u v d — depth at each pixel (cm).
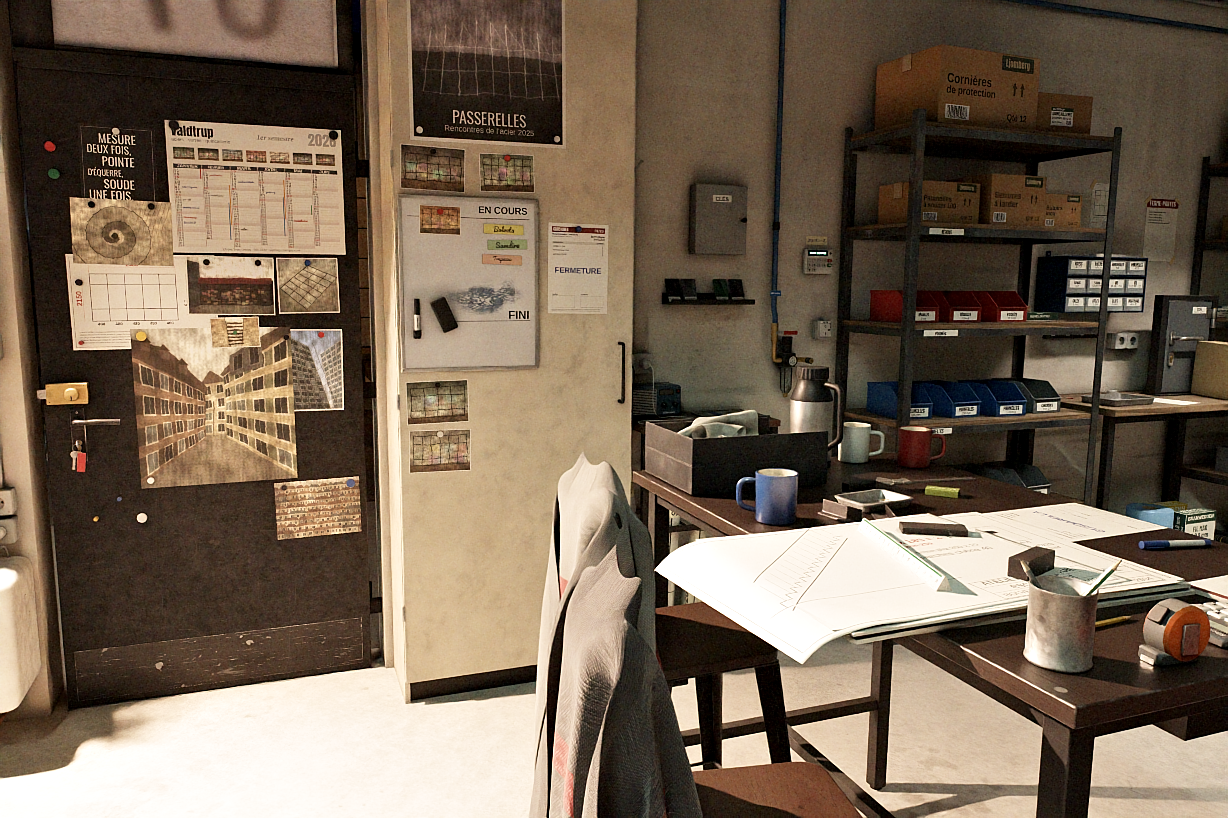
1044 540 152.1
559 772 118.3
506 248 286.4
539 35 282.1
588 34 287.6
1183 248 439.4
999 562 139.7
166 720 285.8
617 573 114.9
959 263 392.5
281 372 300.5
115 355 282.5
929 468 222.6
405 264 276.1
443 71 273.3
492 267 285.8
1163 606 107.5
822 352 373.6
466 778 253.7
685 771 105.2
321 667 318.4
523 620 306.5
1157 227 431.2
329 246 300.7
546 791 122.7
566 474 187.3
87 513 285.6
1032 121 346.8
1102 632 117.6
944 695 307.5
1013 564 132.3
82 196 273.6
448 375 286.2
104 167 274.6
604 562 120.1
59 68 266.0
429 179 276.0
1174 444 448.0
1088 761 102.7
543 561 306.3
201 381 292.2
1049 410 373.5
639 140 332.9
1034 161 397.6
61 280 274.6
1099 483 378.5
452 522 293.1
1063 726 101.9
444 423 287.8
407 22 267.7
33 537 279.9
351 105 297.3
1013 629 118.4
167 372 288.3
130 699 297.5
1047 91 397.1
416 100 271.6
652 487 205.6
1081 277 417.9
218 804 240.1
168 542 295.2
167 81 277.6
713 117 342.2
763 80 347.6
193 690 304.1
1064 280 394.4
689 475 191.2
